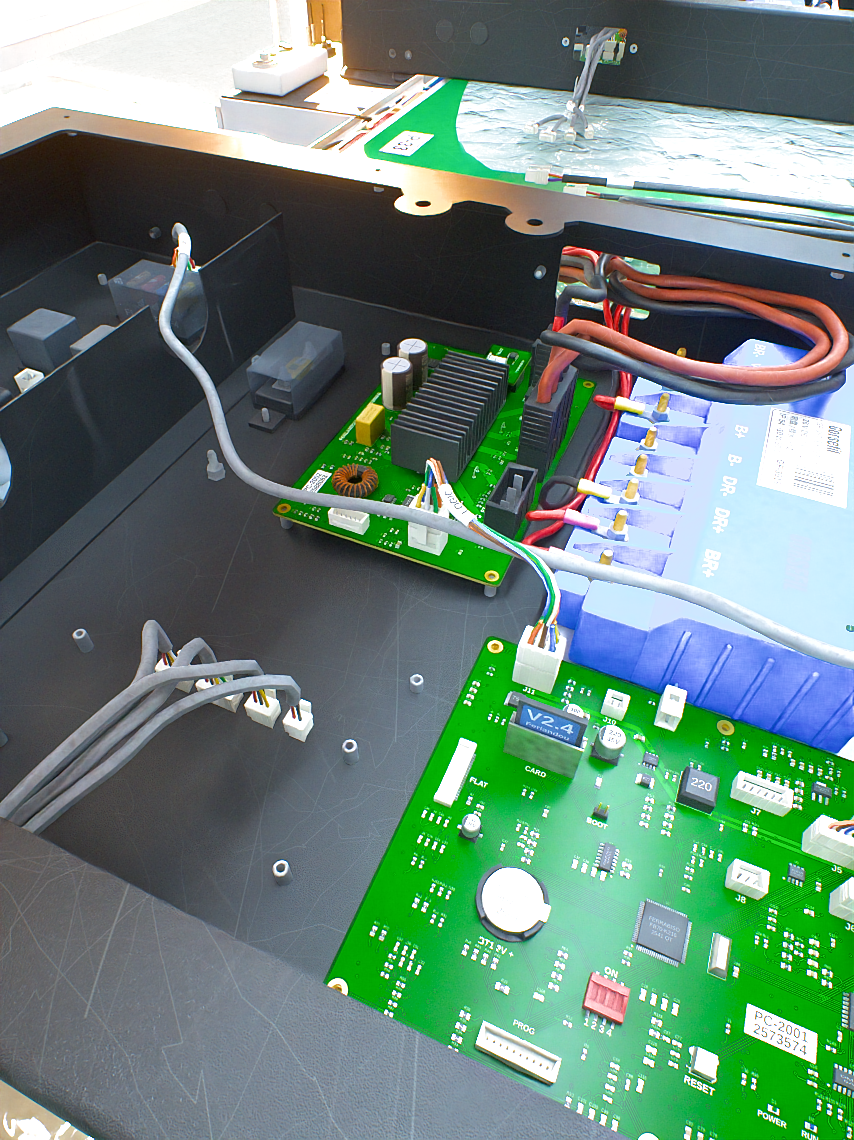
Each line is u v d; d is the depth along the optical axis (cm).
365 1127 12.5
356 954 22.2
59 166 53.1
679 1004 21.4
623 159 74.0
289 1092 12.9
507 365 39.1
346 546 35.6
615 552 30.7
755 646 25.5
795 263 35.8
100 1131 12.5
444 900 23.4
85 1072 13.0
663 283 41.1
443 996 21.5
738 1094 20.0
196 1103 12.7
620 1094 19.9
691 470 34.1
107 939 14.5
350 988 21.6
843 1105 19.8
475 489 36.9
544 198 40.6
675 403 38.1
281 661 31.0
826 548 28.2
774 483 30.7
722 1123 19.5
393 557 35.2
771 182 70.5
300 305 51.7
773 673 26.1
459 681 30.4
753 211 56.9
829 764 26.8
